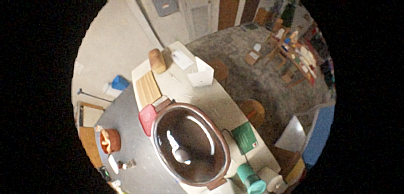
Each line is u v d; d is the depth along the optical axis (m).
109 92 1.115
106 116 0.592
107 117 0.587
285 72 1.346
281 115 1.194
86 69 0.577
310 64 0.725
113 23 0.552
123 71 1.327
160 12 0.887
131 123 0.563
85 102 0.805
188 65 0.566
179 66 0.570
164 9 0.878
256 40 1.938
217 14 1.567
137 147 0.488
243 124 0.414
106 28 0.515
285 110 1.215
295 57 0.766
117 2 0.354
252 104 0.733
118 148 0.444
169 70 0.570
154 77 0.560
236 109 0.447
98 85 0.978
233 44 1.867
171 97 0.496
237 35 2.021
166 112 0.268
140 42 1.164
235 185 0.267
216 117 0.440
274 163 0.300
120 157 0.436
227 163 0.200
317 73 1.454
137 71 0.603
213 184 0.174
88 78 0.691
